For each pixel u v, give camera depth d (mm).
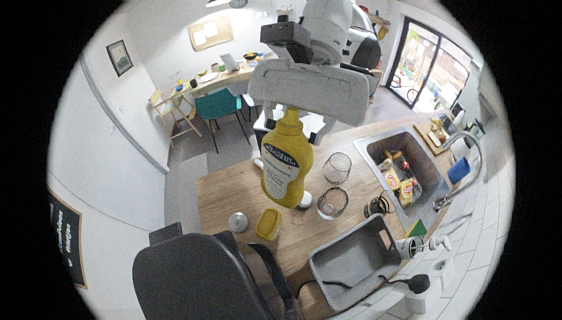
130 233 682
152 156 1311
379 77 2422
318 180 491
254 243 363
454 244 160
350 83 150
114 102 614
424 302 85
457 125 693
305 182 489
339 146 560
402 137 653
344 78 151
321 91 171
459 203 292
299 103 190
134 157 1026
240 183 498
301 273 350
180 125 2142
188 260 103
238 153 1719
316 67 159
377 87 2619
